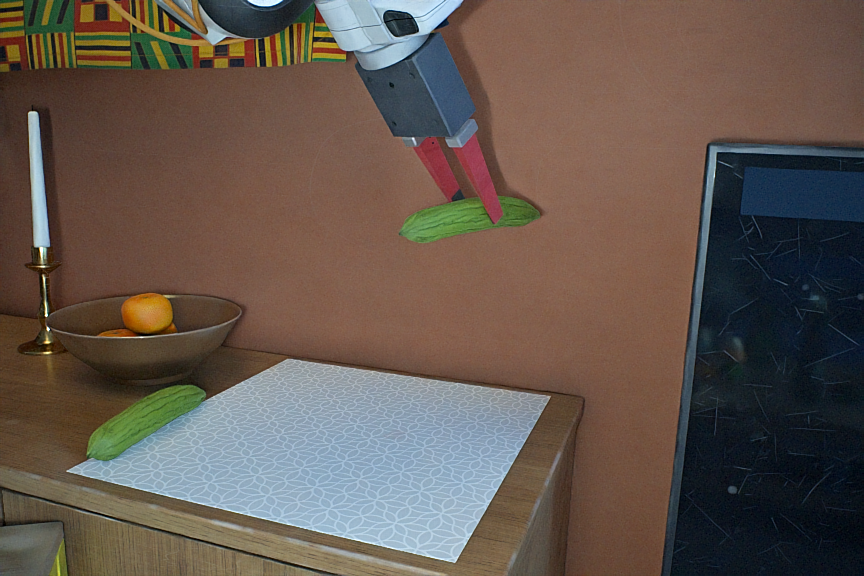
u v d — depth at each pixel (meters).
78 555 0.642
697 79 0.808
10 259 1.215
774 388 0.622
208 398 0.850
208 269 1.079
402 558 0.531
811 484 0.625
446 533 0.566
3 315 1.208
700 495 0.660
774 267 0.605
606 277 0.881
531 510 0.609
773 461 0.633
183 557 0.598
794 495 0.632
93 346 0.816
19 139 1.162
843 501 0.618
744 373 0.628
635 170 0.848
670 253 0.851
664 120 0.827
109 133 1.097
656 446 0.897
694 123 0.817
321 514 0.589
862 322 0.589
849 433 0.607
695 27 0.799
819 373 0.607
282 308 1.046
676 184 0.835
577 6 0.837
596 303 0.891
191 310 1.025
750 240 0.608
